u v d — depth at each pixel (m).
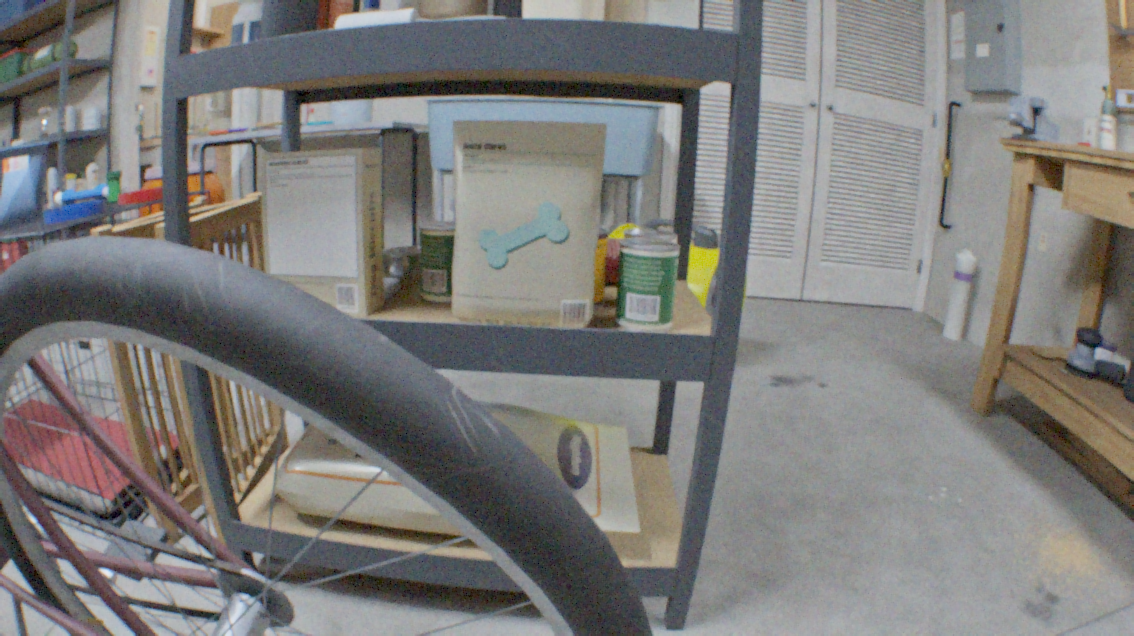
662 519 0.939
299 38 0.575
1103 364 1.159
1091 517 0.992
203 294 0.226
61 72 2.010
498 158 0.667
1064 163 1.251
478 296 0.705
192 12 0.575
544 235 0.679
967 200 2.393
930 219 2.692
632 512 0.847
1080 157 1.045
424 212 2.760
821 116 2.565
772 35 2.455
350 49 0.582
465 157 0.671
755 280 2.836
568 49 0.583
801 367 1.976
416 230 2.700
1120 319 1.369
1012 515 1.062
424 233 0.807
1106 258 1.394
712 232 1.824
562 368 0.698
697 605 0.894
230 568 0.399
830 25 2.412
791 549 1.031
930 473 1.276
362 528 0.862
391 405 0.245
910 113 2.529
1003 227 2.107
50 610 0.342
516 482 0.265
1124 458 0.910
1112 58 1.216
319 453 0.830
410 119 2.617
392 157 2.676
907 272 2.801
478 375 1.796
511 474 0.264
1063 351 1.385
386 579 0.913
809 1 2.379
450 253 0.810
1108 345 1.302
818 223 2.734
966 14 2.038
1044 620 0.725
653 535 0.897
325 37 0.576
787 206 2.718
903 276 2.805
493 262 0.690
